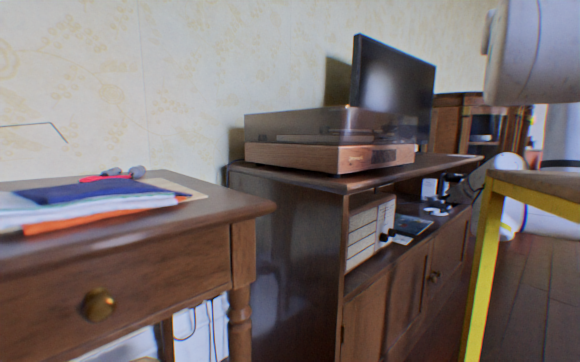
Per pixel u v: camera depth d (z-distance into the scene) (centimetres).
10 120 51.5
